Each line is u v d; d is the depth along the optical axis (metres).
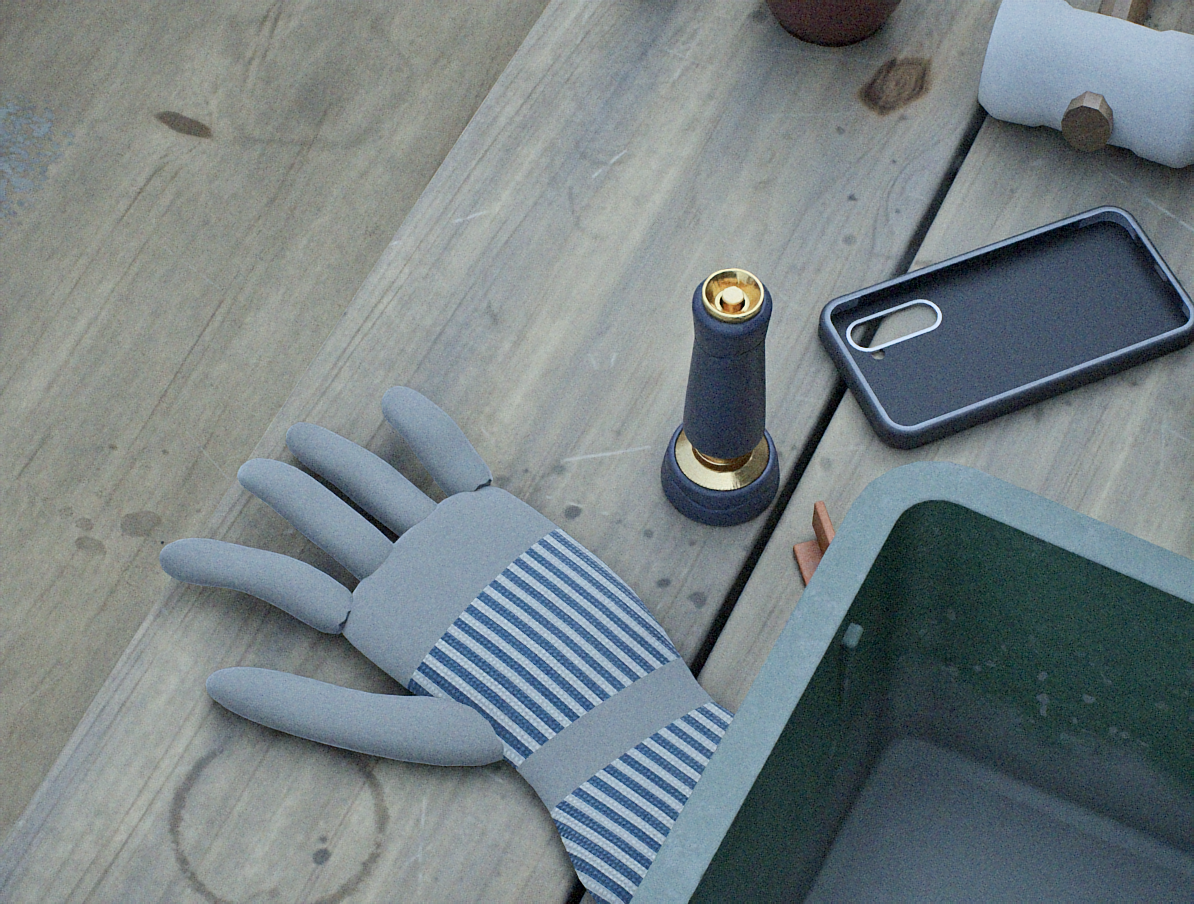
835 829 1.009
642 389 1.138
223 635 1.071
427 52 2.310
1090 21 1.183
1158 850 1.013
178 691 1.057
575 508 1.105
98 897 1.007
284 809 1.029
